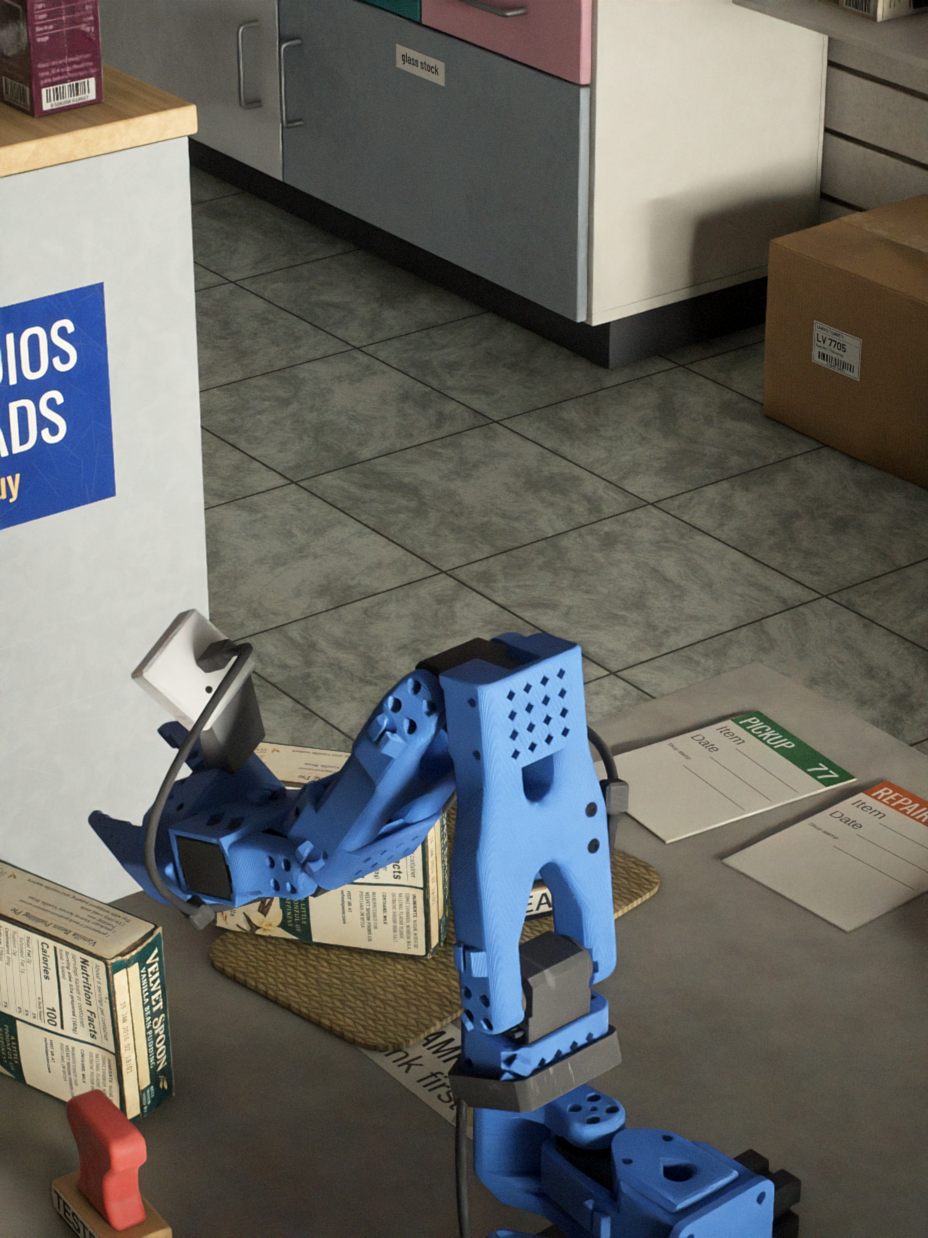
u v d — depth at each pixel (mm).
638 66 4300
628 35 4269
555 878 1170
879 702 3608
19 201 2567
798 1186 1271
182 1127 1353
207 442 4268
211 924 1497
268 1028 1420
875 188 4511
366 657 3709
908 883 1526
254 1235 1288
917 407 4093
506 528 4024
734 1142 1343
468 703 1116
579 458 4219
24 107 2613
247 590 3867
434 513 4065
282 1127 1353
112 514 2742
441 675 1123
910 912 1505
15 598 2713
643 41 4289
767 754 1639
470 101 4484
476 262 4584
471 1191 1313
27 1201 1308
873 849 1554
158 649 1253
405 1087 1379
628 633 3763
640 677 3663
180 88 5135
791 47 4461
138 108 2629
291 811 1231
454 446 4255
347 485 4142
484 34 4412
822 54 4504
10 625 2720
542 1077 1168
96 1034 1336
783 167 4540
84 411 2683
